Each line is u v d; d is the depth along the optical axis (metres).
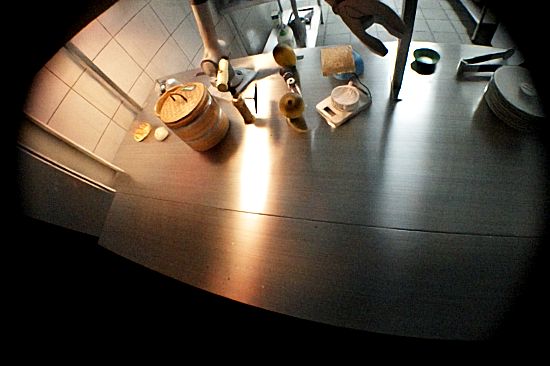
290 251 0.413
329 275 0.374
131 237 0.547
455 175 0.380
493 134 0.384
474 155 0.382
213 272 0.438
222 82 0.430
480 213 0.337
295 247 0.413
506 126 0.380
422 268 0.332
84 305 1.082
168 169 0.618
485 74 0.449
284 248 0.418
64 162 0.513
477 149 0.385
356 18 0.331
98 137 0.701
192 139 0.542
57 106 0.535
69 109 0.578
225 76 0.447
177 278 0.454
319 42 2.147
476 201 0.347
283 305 0.373
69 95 0.569
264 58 0.721
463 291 0.293
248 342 1.147
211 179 0.550
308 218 0.435
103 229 0.599
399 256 0.352
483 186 0.353
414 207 0.382
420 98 0.476
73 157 0.539
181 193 0.561
